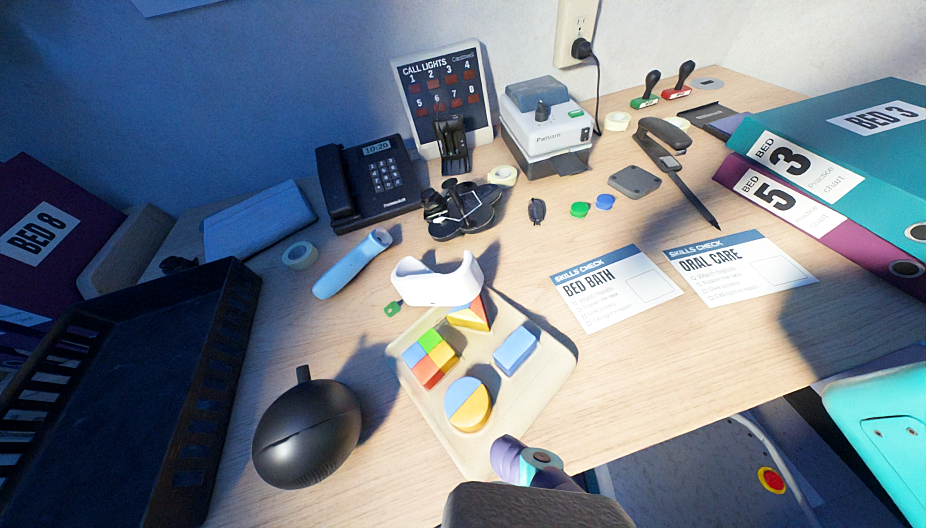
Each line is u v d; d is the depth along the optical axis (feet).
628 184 1.554
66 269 1.545
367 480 0.899
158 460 1.012
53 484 1.009
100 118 1.609
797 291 1.088
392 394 1.058
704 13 2.099
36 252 1.453
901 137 1.089
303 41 1.595
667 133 1.563
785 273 1.133
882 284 1.058
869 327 0.973
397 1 1.576
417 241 1.559
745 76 2.214
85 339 1.322
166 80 1.563
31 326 1.446
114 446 1.065
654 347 1.032
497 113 2.247
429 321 1.189
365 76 1.806
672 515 1.845
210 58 1.544
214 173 2.004
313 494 0.895
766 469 1.915
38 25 1.302
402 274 1.240
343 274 1.336
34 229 1.471
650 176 1.570
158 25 1.401
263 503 0.899
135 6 1.331
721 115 1.903
